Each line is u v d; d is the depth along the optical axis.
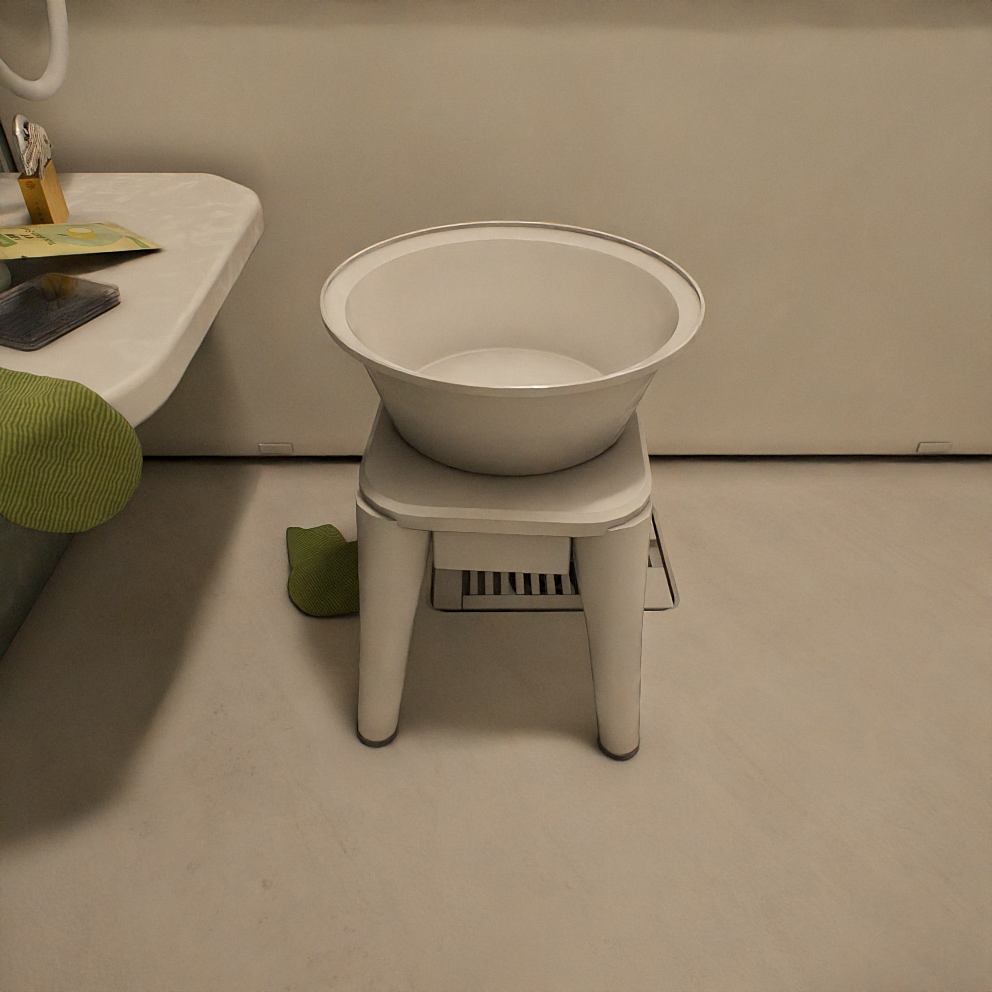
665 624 0.798
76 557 0.867
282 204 0.800
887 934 0.571
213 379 0.921
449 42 0.714
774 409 0.956
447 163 0.778
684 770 0.671
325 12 0.698
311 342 0.894
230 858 0.610
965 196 0.803
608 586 0.576
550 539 0.572
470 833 0.627
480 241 0.676
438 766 0.673
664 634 0.788
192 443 0.975
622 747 0.669
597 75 0.732
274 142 0.764
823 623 0.800
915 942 0.567
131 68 0.723
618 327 0.656
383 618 0.605
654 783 0.662
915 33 0.714
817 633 0.790
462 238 0.674
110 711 0.713
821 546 0.889
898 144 0.772
